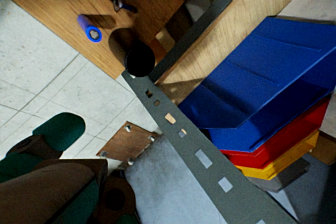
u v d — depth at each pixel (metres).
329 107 0.452
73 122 0.136
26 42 0.932
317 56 0.264
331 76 0.342
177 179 1.556
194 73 0.333
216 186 0.178
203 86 0.345
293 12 0.335
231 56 0.343
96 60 0.312
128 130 1.490
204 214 1.332
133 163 1.915
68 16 0.264
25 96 1.064
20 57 0.955
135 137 1.690
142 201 1.652
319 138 0.638
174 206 1.472
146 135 1.755
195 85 0.354
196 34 0.309
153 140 1.749
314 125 0.512
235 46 0.345
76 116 0.141
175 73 0.309
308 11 0.322
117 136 1.563
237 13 0.302
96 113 1.338
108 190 0.078
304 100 0.382
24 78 1.012
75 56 1.052
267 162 0.521
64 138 0.131
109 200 0.075
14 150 0.119
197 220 1.341
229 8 0.294
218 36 0.310
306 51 0.275
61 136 0.130
